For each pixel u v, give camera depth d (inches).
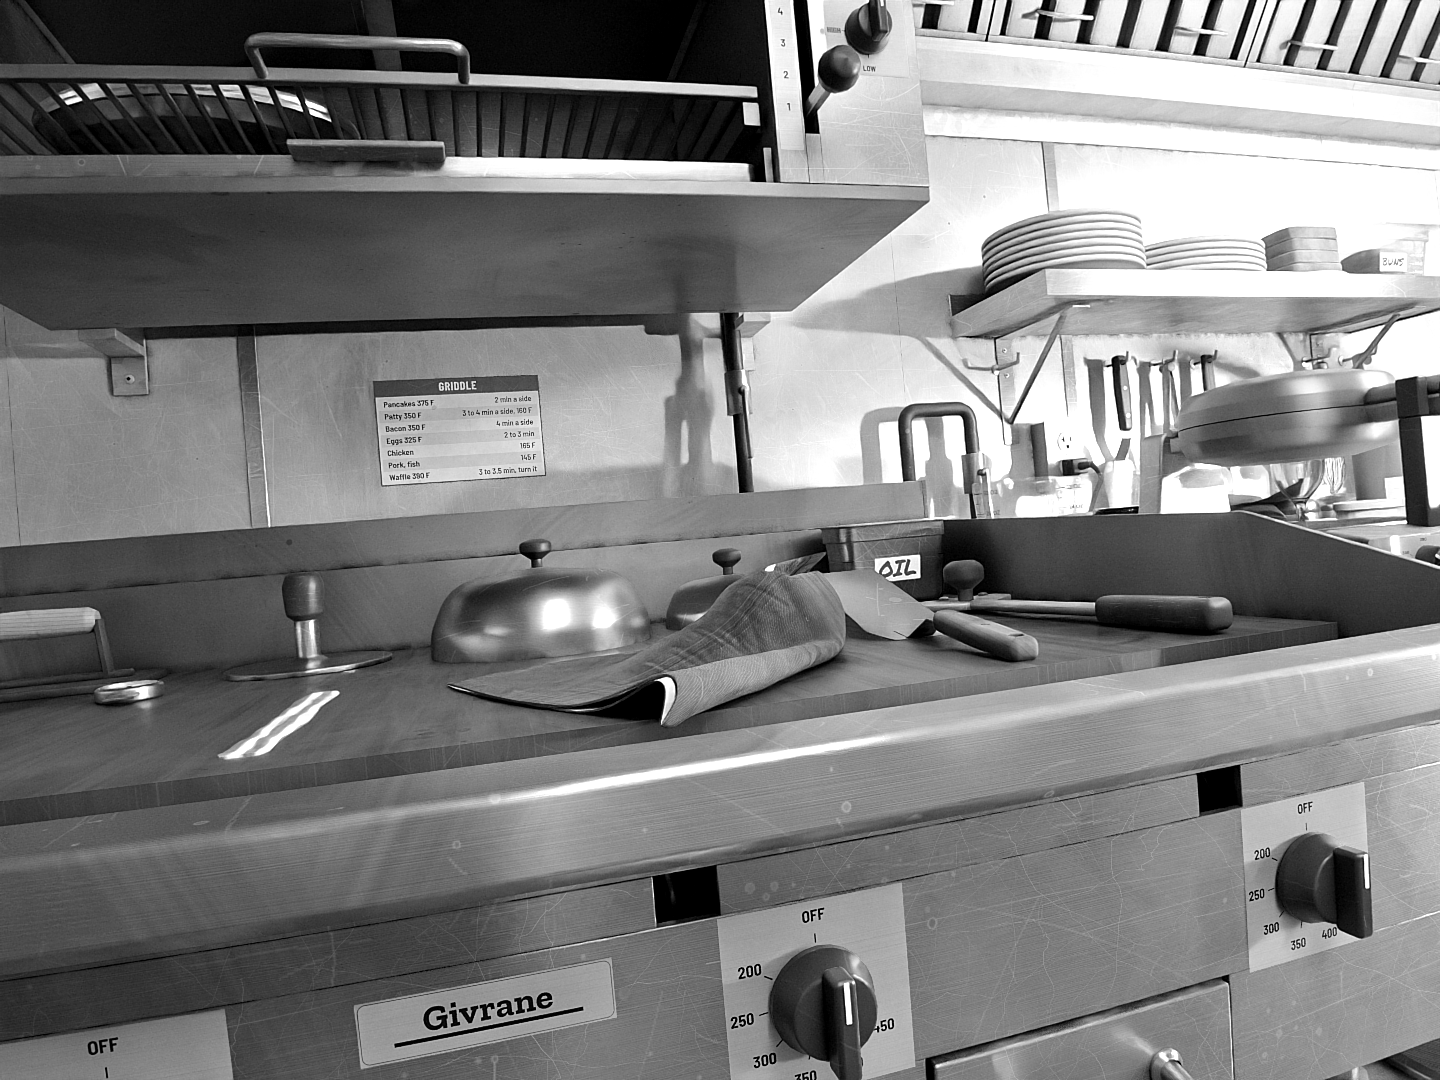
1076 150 57.99
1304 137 63.02
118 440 43.31
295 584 35.72
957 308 55.29
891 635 30.00
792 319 52.60
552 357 48.94
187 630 38.76
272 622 39.68
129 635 38.14
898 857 17.24
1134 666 23.14
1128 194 58.99
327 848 12.96
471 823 13.50
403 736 20.12
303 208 28.83
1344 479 60.83
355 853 13.06
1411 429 30.12
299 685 30.91
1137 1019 18.46
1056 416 57.17
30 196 25.70
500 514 42.67
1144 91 55.97
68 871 12.07
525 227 32.49
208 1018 14.04
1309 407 32.64
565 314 44.99
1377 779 20.49
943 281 55.23
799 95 31.94
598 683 24.35
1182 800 19.00
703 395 51.12
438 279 37.56
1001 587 41.77
